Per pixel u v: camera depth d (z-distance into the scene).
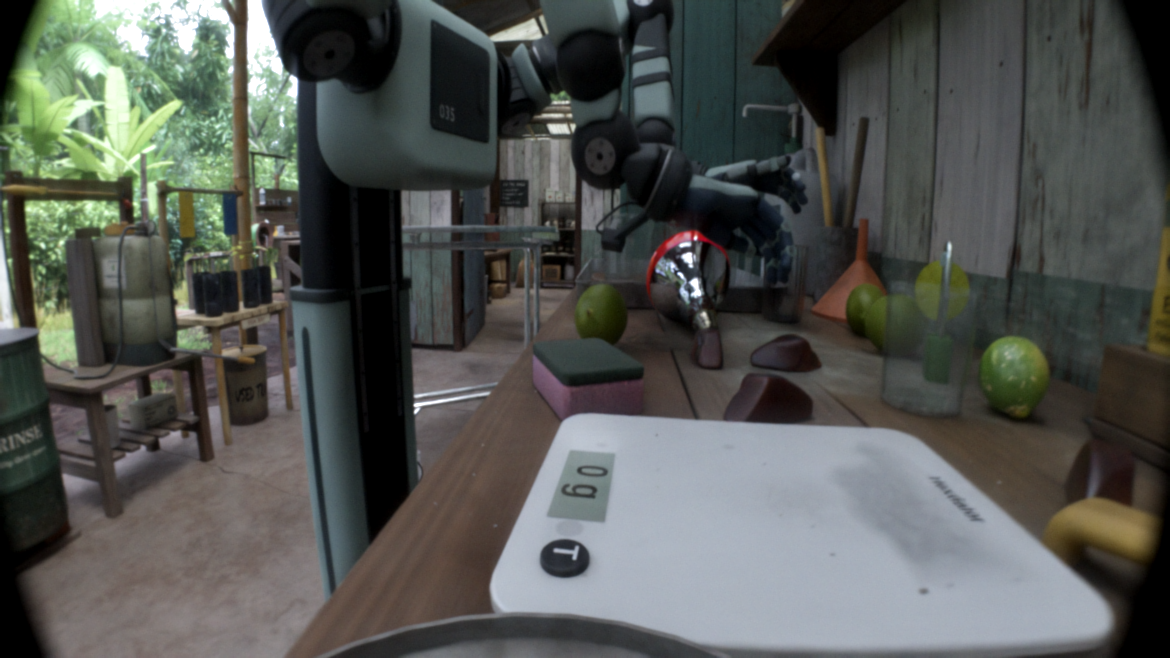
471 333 4.391
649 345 0.561
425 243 1.976
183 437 2.223
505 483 0.255
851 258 0.864
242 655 1.074
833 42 0.959
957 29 0.612
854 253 0.864
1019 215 0.512
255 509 1.707
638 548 0.172
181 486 1.796
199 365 1.974
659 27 0.760
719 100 1.326
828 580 0.152
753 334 0.625
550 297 7.263
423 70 0.588
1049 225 0.464
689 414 0.355
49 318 4.687
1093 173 0.400
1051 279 0.462
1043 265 0.474
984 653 0.118
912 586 0.145
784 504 0.199
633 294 0.791
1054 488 0.231
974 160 0.594
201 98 20.369
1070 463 0.257
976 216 0.594
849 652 0.124
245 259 2.790
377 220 0.778
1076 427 0.311
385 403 0.818
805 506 0.197
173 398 1.932
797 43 0.989
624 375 0.341
